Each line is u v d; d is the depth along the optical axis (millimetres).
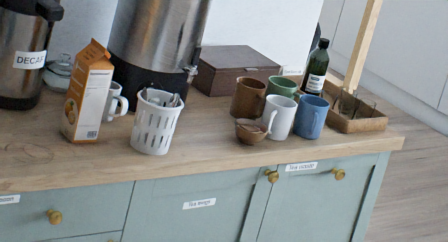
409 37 6644
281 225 3454
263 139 3336
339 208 3598
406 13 6658
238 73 3561
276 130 3336
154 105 3012
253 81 3466
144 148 3049
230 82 3554
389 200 5527
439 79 6505
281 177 3365
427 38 6560
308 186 3468
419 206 5548
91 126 3005
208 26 3681
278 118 3326
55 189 2856
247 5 3754
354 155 3538
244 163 3216
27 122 3033
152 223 3118
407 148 6184
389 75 6738
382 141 3564
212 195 3225
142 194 3047
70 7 3325
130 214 3045
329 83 3786
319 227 3570
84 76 2954
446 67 6474
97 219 2978
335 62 7023
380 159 3625
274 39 3883
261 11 3801
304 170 3418
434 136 6444
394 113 6617
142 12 3199
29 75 3068
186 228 3207
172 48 3227
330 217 3586
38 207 2842
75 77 2983
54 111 3141
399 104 6705
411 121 6568
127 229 3057
